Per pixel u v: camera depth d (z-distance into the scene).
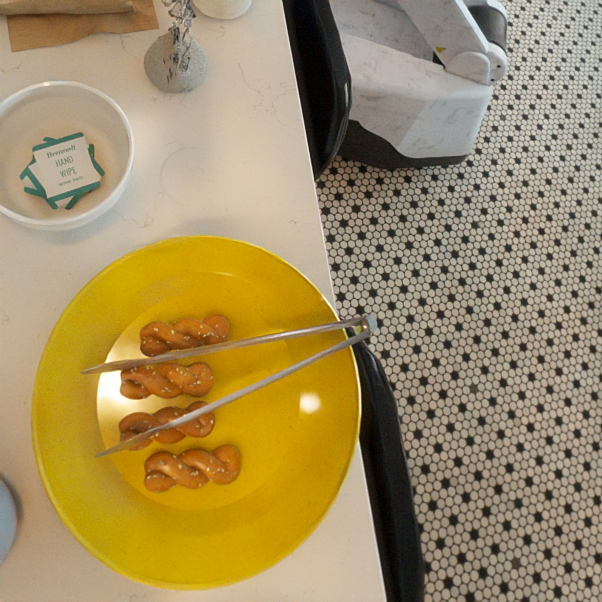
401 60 1.387
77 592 0.385
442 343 1.460
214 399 0.447
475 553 1.238
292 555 0.423
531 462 1.359
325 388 0.457
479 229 1.642
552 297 1.587
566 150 1.852
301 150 0.595
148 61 0.582
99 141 0.522
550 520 1.302
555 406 1.438
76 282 0.487
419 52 1.516
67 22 0.607
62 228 0.443
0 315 0.461
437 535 1.241
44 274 0.484
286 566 0.418
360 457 0.467
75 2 0.569
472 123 1.486
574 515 1.318
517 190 1.735
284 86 0.628
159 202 0.537
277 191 0.567
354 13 1.533
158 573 0.371
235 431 0.439
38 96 0.491
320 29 0.798
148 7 0.638
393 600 0.502
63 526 0.402
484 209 1.678
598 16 2.216
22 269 0.482
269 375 0.464
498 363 1.464
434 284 1.533
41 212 0.481
